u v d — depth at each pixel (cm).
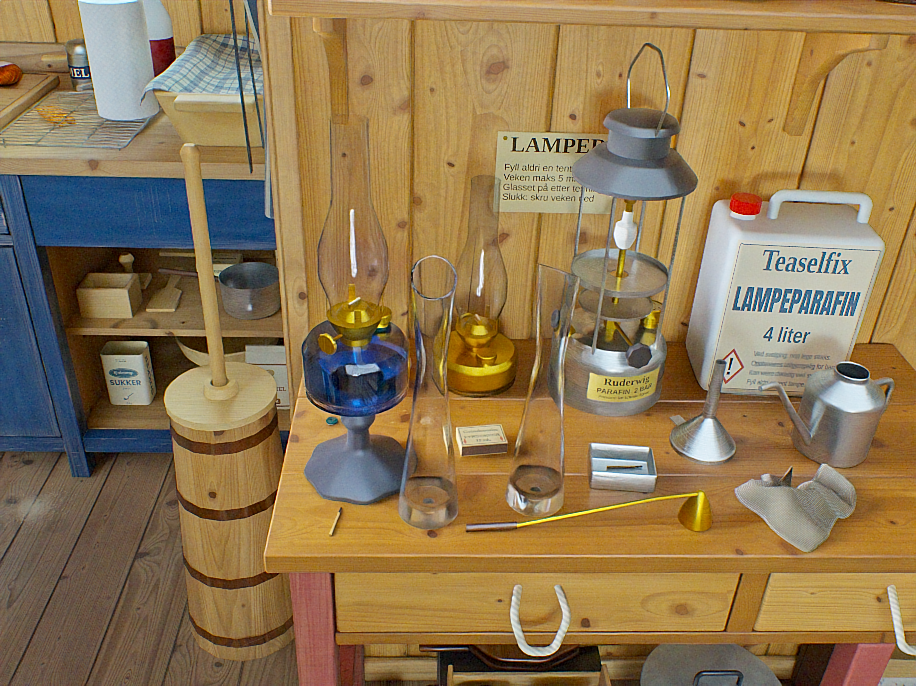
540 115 111.1
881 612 100.7
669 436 109.4
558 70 108.8
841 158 115.5
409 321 127.7
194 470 148.1
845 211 112.9
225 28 216.7
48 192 174.4
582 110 111.0
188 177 128.3
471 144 112.8
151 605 179.7
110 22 172.0
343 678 145.4
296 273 120.9
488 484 100.4
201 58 192.8
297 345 127.0
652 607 99.0
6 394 199.2
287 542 91.4
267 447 150.9
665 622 100.4
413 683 166.1
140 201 176.0
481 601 97.5
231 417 143.5
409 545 91.7
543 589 96.8
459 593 96.7
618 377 109.6
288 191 114.5
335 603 97.5
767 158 115.2
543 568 92.0
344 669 146.9
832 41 99.7
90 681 163.9
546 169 114.7
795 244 105.8
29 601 179.5
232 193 175.8
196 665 167.7
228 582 158.9
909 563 93.4
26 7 212.6
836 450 103.9
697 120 112.4
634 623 100.3
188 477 149.9
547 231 120.1
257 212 178.1
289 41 104.6
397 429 108.6
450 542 92.3
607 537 93.8
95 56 176.0
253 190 175.6
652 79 109.2
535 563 91.6
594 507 97.7
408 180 115.3
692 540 93.8
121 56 175.7
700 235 120.8
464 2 85.7
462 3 85.7
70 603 179.4
